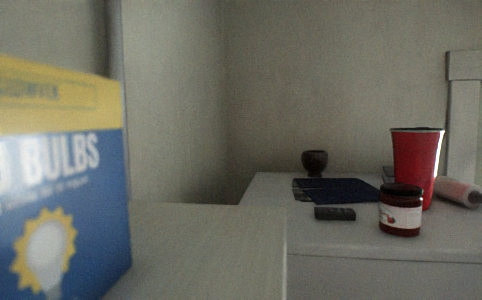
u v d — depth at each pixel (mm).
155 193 528
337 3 979
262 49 1044
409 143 547
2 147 87
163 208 285
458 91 922
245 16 1041
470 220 504
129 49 438
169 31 590
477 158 953
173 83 613
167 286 149
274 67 1043
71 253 117
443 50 934
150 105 509
